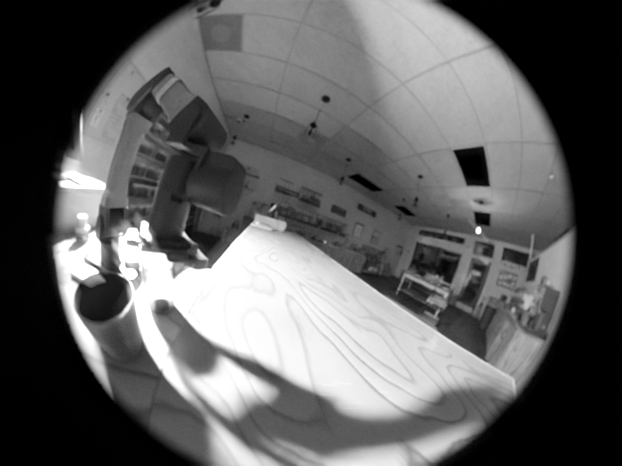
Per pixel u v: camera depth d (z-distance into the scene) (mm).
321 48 617
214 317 210
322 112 1719
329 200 4645
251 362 152
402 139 1660
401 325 381
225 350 152
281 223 1945
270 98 1562
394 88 872
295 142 2926
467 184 1598
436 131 1133
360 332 318
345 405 105
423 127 1211
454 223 3555
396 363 202
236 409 63
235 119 2235
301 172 4144
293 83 1213
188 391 50
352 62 729
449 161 1471
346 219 5013
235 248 654
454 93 475
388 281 5081
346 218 5006
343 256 4595
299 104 1641
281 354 192
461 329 1678
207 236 3180
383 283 4574
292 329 272
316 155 3323
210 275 342
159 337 91
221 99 1521
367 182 3883
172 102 80
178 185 112
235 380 108
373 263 5910
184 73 457
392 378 158
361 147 2355
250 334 213
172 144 92
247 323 239
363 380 159
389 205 5169
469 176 1396
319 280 639
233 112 1971
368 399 114
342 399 117
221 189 118
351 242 5270
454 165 1467
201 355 118
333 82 1090
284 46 606
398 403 94
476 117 503
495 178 932
